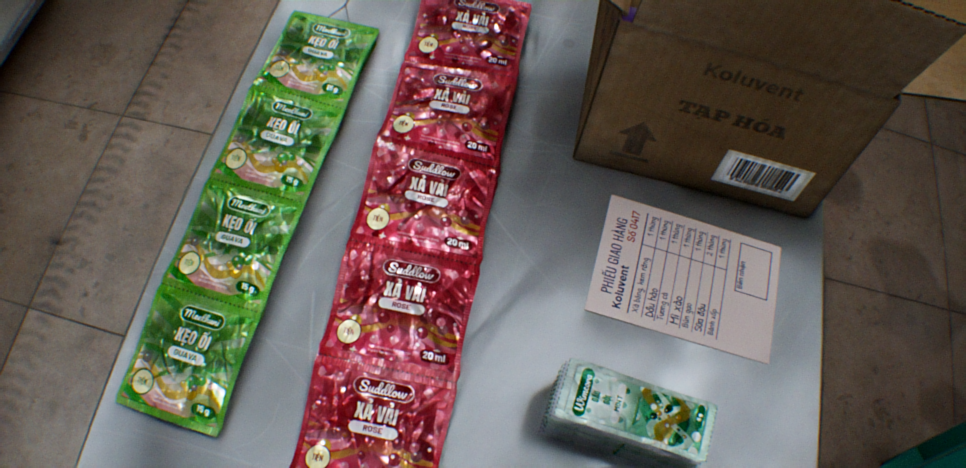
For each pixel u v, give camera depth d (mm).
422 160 610
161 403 509
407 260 569
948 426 1363
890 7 398
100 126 1515
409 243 576
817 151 554
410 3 704
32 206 1417
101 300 1343
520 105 658
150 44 1625
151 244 1403
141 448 499
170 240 573
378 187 590
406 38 683
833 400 1372
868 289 1490
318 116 615
